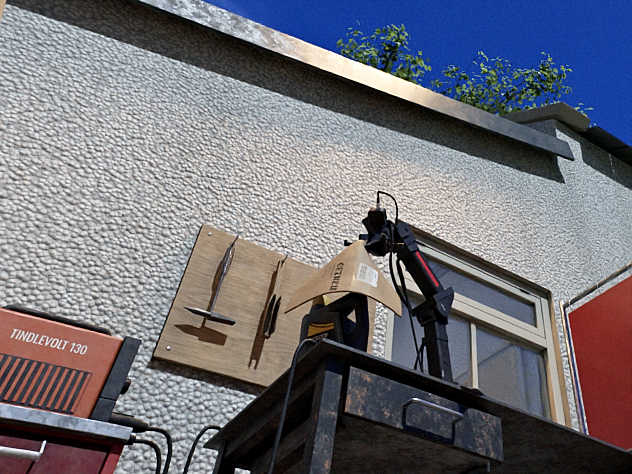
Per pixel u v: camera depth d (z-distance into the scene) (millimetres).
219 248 2039
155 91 2277
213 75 2491
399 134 3008
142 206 1991
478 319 2657
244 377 1850
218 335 1875
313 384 1290
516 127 3541
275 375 1909
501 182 3312
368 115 2945
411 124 3116
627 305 2500
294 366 1234
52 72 2084
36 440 1145
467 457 1374
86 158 1977
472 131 3428
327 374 1251
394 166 2845
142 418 1662
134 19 2419
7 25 2094
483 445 1367
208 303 1912
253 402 1437
